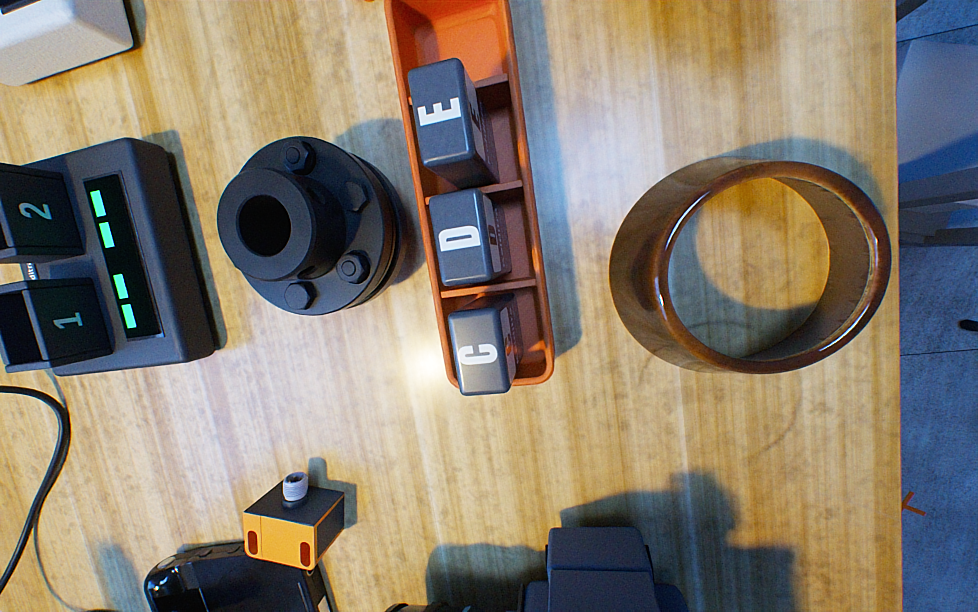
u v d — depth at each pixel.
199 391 0.211
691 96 0.145
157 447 0.223
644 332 0.146
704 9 0.140
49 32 0.163
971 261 0.873
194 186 0.191
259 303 0.195
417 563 0.201
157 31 0.182
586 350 0.168
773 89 0.140
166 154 0.186
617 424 0.170
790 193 0.144
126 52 0.187
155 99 0.188
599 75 0.150
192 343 0.186
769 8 0.137
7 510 0.256
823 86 0.137
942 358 0.912
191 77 0.182
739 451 0.162
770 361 0.121
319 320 0.190
